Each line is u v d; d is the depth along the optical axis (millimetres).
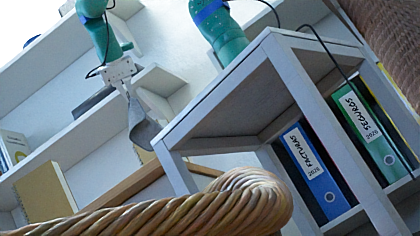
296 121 1785
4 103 2723
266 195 467
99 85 2629
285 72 1299
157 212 373
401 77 554
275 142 2047
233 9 2429
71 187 2594
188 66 2466
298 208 1743
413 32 531
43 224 326
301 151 1893
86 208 1722
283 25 2149
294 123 1918
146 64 2550
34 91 2753
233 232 418
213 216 401
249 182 596
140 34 2589
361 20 578
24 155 2620
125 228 348
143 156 2044
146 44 2568
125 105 2365
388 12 545
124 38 2500
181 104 2448
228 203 415
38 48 2504
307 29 2265
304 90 1270
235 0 2432
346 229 1982
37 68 2617
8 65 2514
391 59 556
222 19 1640
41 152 2369
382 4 550
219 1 1652
